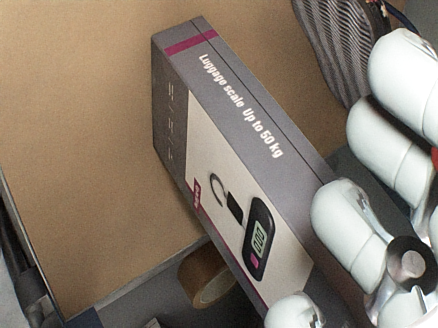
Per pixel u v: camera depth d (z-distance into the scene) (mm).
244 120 252
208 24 295
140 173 363
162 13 280
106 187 348
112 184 351
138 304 737
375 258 108
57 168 305
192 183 307
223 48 283
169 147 321
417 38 91
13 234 579
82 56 263
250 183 239
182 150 303
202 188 295
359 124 110
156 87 305
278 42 367
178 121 292
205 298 768
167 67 279
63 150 299
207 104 257
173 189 404
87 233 368
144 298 737
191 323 929
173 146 314
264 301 273
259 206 238
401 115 90
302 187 232
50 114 274
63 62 257
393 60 89
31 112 264
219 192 275
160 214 415
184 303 844
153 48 288
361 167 638
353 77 330
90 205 349
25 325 2187
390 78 89
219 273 721
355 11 256
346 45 294
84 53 263
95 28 257
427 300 100
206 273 710
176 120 294
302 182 233
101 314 686
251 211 248
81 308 432
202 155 278
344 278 206
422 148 100
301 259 220
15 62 236
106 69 281
